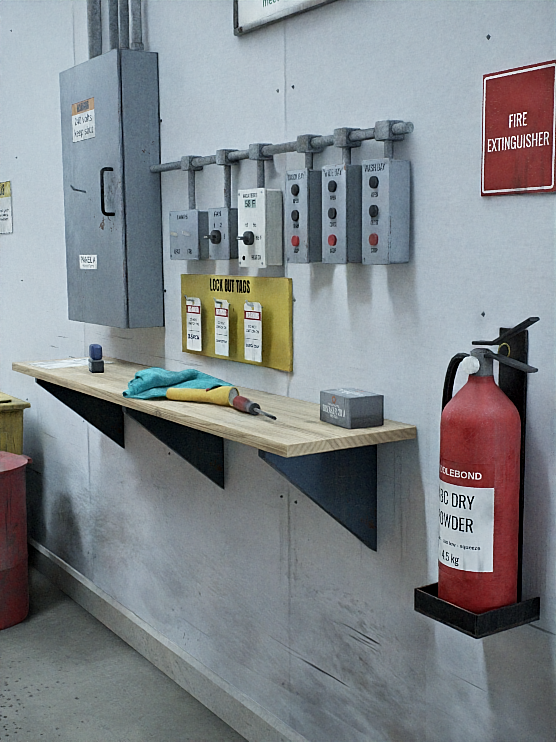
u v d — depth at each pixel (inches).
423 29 68.11
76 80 108.96
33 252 139.95
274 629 91.63
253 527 93.41
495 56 62.67
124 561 120.76
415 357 71.59
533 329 61.80
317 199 78.34
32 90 135.01
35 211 137.88
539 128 59.88
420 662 73.89
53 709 102.91
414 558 73.51
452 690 71.06
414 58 69.12
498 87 62.43
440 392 69.60
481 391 60.78
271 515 90.45
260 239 84.34
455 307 67.62
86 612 130.28
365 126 74.34
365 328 76.32
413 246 70.80
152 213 103.76
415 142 69.73
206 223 94.39
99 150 105.12
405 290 71.94
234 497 96.08
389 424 72.43
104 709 102.81
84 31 118.17
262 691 94.46
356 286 76.87
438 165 67.92
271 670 92.69
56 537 141.34
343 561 81.32
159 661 112.39
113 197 103.00
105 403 115.73
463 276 66.71
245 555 95.15
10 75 142.27
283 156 84.07
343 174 73.41
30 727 99.08
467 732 70.05
